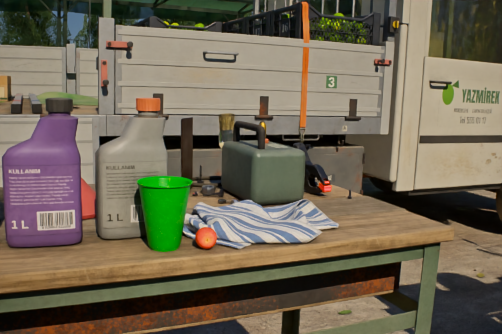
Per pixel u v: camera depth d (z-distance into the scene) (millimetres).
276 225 869
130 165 807
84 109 2689
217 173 2667
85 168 2269
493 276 2950
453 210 4627
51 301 705
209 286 802
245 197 1109
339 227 950
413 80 3055
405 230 942
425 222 1004
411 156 3143
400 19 2970
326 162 2930
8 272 661
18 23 13721
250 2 11663
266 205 1103
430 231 948
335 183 2979
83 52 4000
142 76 2362
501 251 3430
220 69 2511
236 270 817
